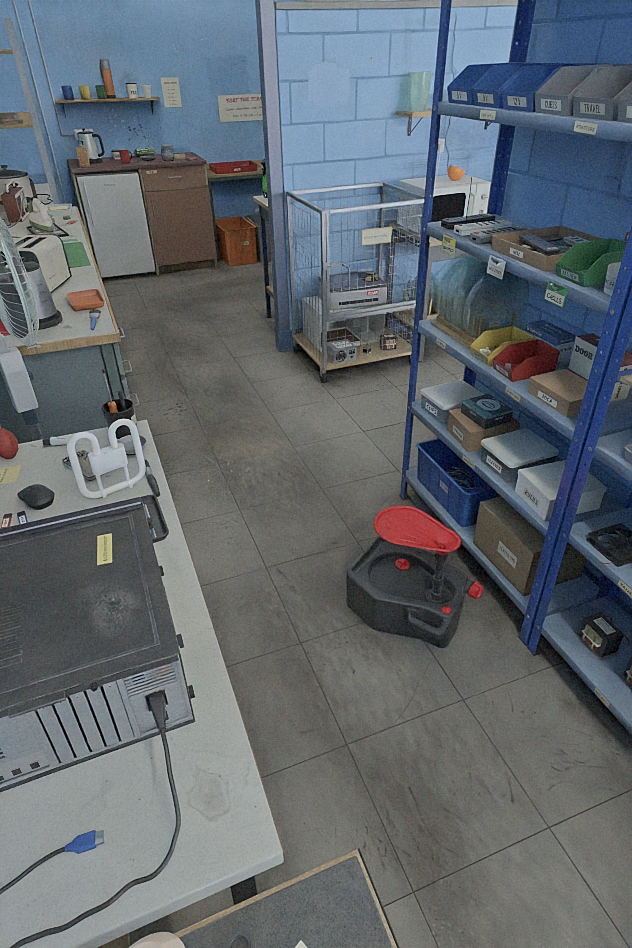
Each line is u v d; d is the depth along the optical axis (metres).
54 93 5.045
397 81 3.501
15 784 0.890
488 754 1.774
